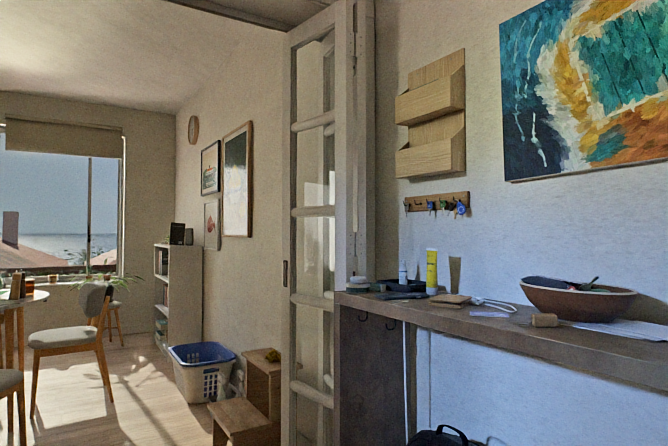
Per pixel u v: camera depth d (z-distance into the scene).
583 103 1.034
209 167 3.860
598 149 1.003
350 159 1.543
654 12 0.910
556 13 1.096
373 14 1.794
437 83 1.393
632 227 0.965
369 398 1.444
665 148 0.889
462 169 1.366
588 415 1.039
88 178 4.903
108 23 2.990
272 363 2.204
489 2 1.308
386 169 1.724
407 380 1.532
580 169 1.038
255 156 2.964
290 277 1.783
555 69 1.096
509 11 1.247
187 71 3.879
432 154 1.407
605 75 0.992
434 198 1.474
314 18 1.686
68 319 4.664
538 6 1.138
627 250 0.972
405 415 1.438
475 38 1.352
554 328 0.869
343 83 1.547
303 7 1.695
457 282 1.398
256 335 2.894
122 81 4.136
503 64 1.229
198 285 4.023
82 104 4.785
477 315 1.000
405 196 1.623
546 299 0.930
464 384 1.367
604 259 1.014
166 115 5.247
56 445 2.361
